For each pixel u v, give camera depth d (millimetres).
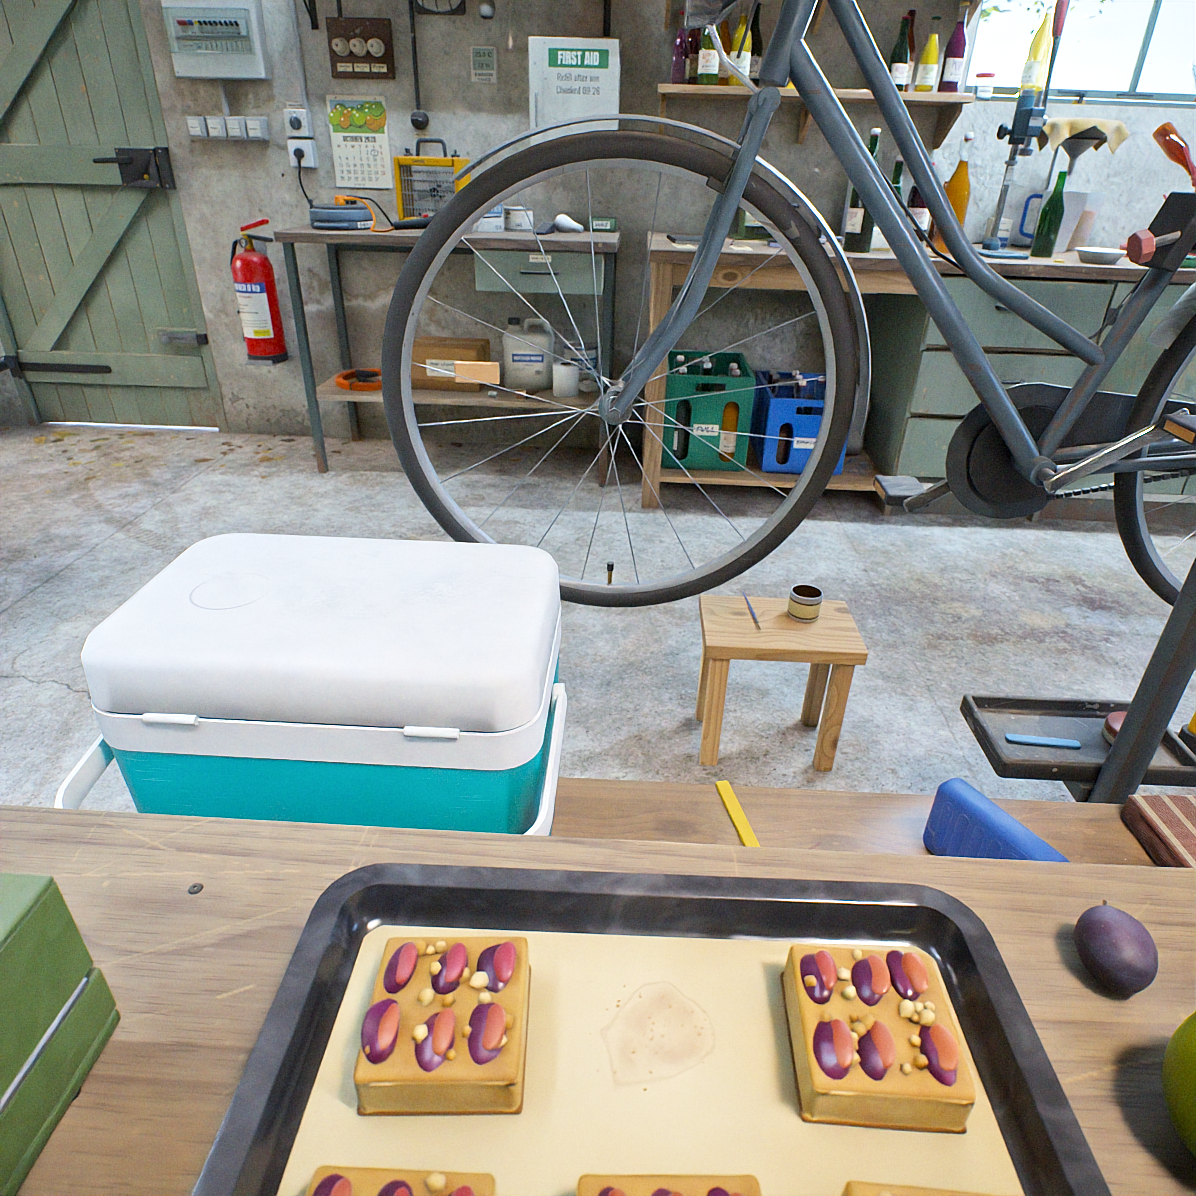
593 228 2811
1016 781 1575
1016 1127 289
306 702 566
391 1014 294
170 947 354
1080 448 1168
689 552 2460
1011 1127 290
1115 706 1259
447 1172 255
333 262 2977
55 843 405
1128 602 2251
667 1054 314
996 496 1223
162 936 359
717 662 1469
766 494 2910
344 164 2838
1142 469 1105
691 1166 278
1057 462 1192
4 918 252
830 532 2624
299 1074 299
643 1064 310
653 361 1046
